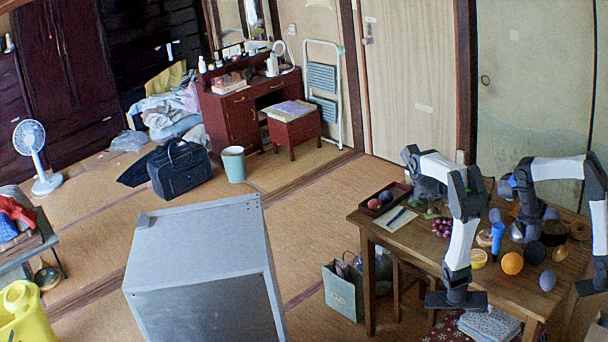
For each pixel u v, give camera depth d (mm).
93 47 4289
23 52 3806
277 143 3974
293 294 2607
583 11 2046
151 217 1829
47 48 3972
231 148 3767
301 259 2859
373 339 2254
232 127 3828
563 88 2369
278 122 3826
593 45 2089
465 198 1224
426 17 2885
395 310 2280
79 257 3126
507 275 1510
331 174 3675
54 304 2702
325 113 3968
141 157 4406
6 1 1865
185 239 1669
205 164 3756
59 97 4220
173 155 3619
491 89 2781
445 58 2912
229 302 1544
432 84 3087
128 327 2499
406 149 1536
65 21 4001
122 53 4511
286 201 3431
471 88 2848
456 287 1397
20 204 2817
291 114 3791
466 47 2732
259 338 1640
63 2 3914
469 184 1264
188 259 1568
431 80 3079
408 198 1993
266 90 3923
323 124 4190
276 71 3952
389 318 2359
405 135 3481
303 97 4255
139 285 1475
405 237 1774
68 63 4163
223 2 3798
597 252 1289
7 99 3975
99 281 2876
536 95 2538
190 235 1686
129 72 4628
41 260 3029
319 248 2927
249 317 1586
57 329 2503
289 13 3915
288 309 2509
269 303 1567
